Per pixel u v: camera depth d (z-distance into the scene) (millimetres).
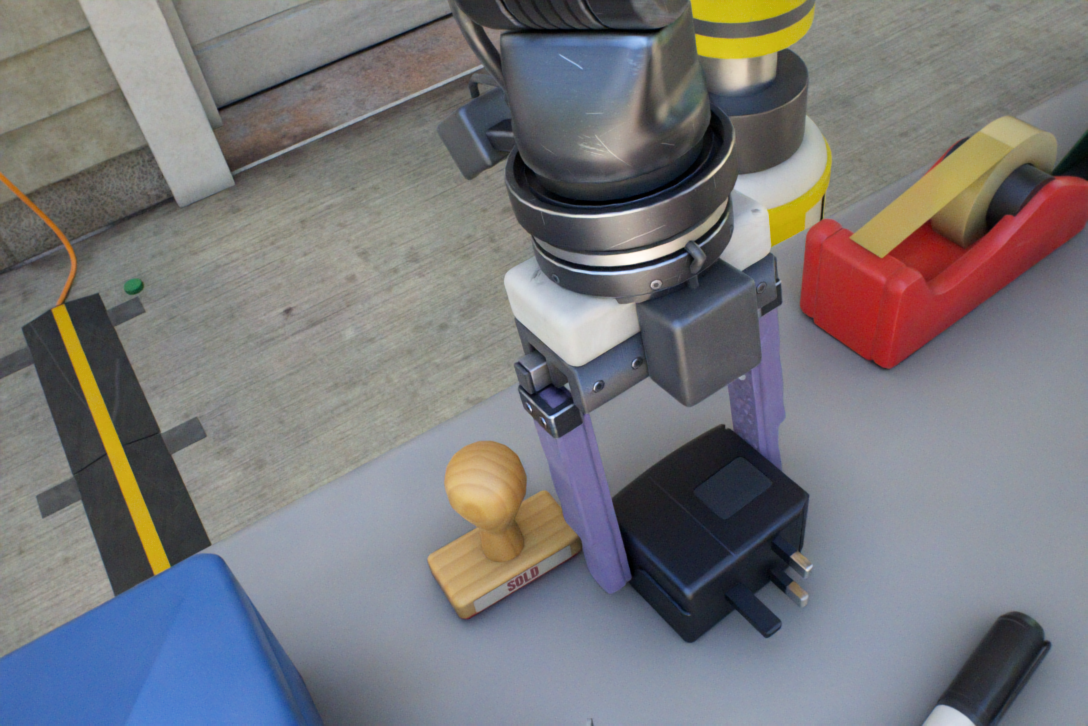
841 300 477
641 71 262
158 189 1906
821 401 474
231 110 2108
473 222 1766
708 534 387
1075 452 439
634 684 393
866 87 1889
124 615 330
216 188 1911
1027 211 477
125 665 318
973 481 435
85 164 1783
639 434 474
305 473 1438
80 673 318
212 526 1396
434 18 2232
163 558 1357
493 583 412
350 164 1927
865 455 451
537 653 407
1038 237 494
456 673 405
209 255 1795
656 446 468
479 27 290
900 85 1880
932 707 373
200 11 1958
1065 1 1999
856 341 484
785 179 811
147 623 327
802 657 392
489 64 297
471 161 366
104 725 305
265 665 313
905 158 1739
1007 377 470
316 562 449
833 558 419
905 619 397
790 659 392
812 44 2007
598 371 320
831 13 2074
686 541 386
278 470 1448
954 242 501
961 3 2040
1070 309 493
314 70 2160
